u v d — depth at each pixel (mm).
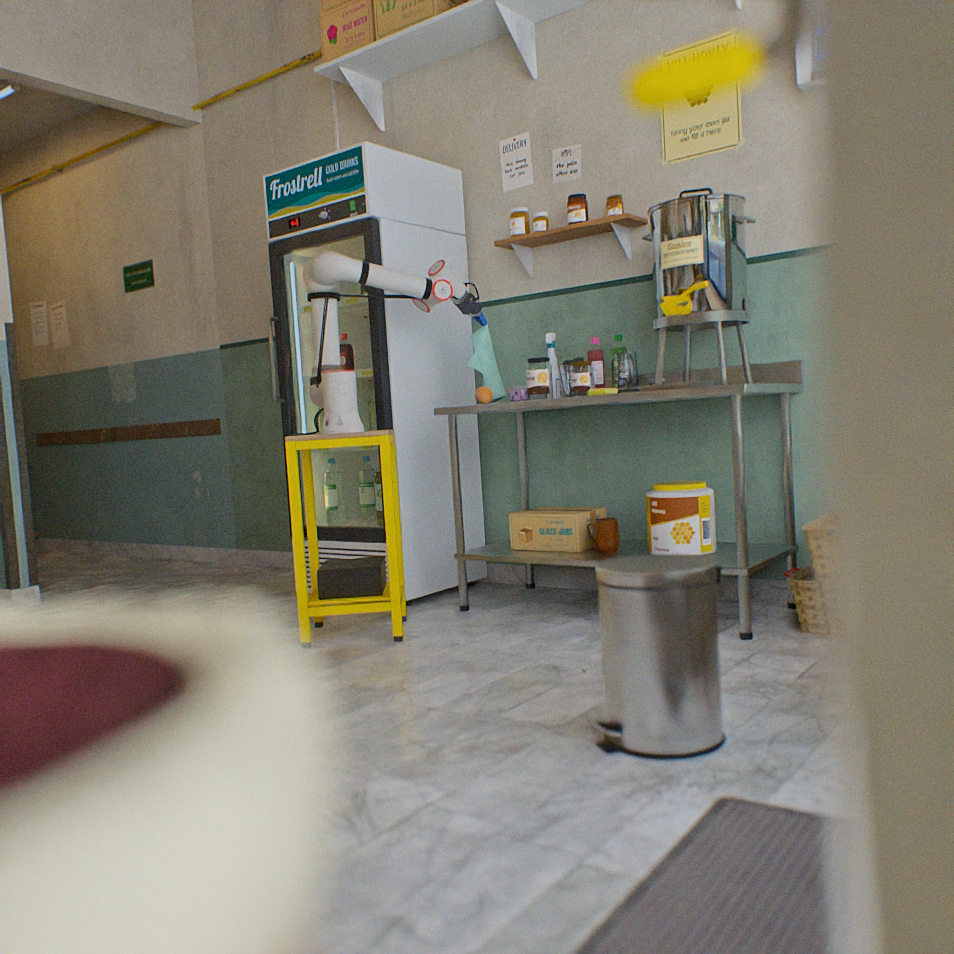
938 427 290
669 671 1809
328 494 3797
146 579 4673
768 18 3025
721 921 1225
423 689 2412
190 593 4161
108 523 5815
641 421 3441
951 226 282
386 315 3433
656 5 3260
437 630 3096
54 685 382
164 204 5150
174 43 4753
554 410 3675
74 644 404
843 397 307
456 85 3830
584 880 1371
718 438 3260
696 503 2960
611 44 3380
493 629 3058
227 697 255
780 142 3036
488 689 2376
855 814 317
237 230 4782
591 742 1945
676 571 1806
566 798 1668
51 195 5878
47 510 6279
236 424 4932
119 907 183
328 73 3939
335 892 1382
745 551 2699
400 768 1865
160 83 4682
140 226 5311
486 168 3774
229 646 322
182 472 5275
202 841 204
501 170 3729
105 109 5420
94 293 5674
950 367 286
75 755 318
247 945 219
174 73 4750
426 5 3545
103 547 5870
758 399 3159
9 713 376
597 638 2845
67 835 184
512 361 3780
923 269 288
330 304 3148
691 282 2888
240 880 213
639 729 1838
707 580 1829
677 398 2750
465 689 2388
